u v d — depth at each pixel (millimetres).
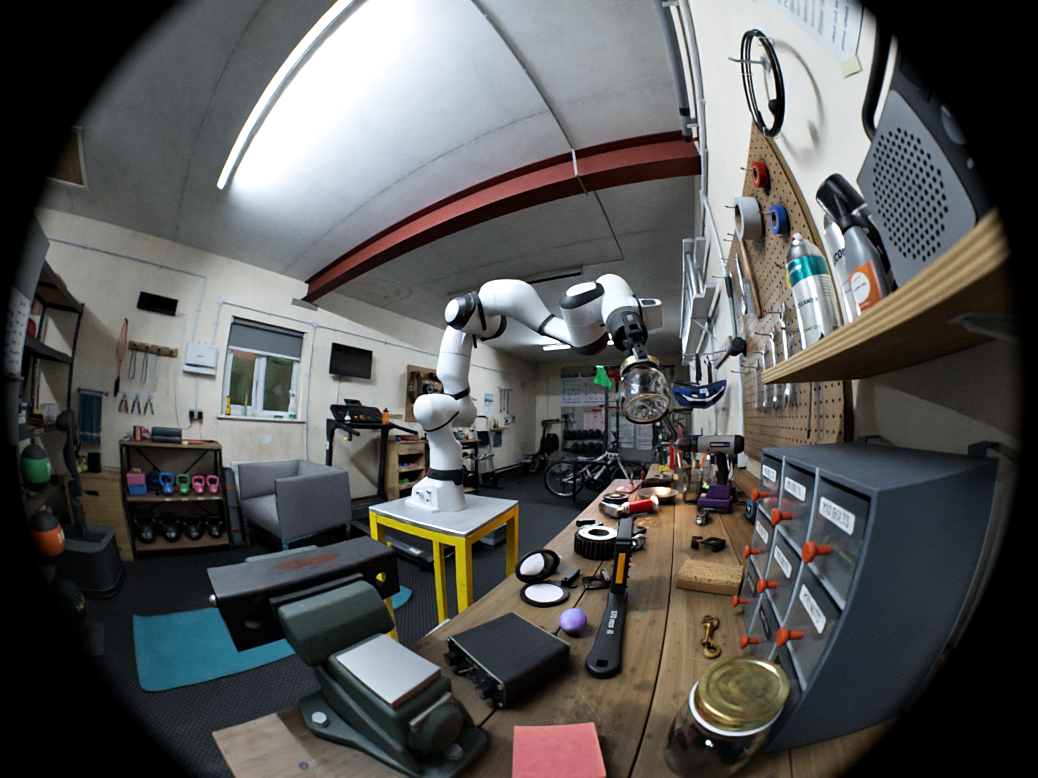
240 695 401
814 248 245
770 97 265
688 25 352
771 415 640
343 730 109
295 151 1021
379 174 1360
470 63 741
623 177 1188
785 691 72
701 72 510
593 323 691
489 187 1557
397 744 98
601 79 794
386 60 662
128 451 972
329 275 2406
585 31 573
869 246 114
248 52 361
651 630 288
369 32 510
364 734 110
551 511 3633
